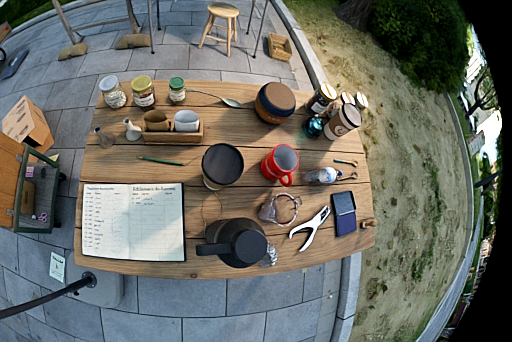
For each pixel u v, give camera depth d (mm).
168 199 507
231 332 960
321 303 1011
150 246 464
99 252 448
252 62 1700
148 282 1067
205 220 502
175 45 1738
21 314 793
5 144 589
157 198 507
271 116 542
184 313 1006
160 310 1004
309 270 1112
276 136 593
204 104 619
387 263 933
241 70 1651
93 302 885
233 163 407
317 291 1052
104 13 2023
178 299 1039
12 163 645
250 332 957
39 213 943
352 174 564
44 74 1616
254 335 947
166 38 1777
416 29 924
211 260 468
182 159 555
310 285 1072
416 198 1033
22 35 2040
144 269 451
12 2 1685
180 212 498
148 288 1053
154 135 517
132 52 1697
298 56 1803
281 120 553
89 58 1674
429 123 1291
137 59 1658
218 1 2149
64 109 1458
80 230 471
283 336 931
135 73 1595
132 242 466
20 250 1022
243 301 1045
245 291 1069
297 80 1663
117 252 453
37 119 1193
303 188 541
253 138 586
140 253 457
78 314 922
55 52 1746
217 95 633
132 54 1683
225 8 1348
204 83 648
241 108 623
